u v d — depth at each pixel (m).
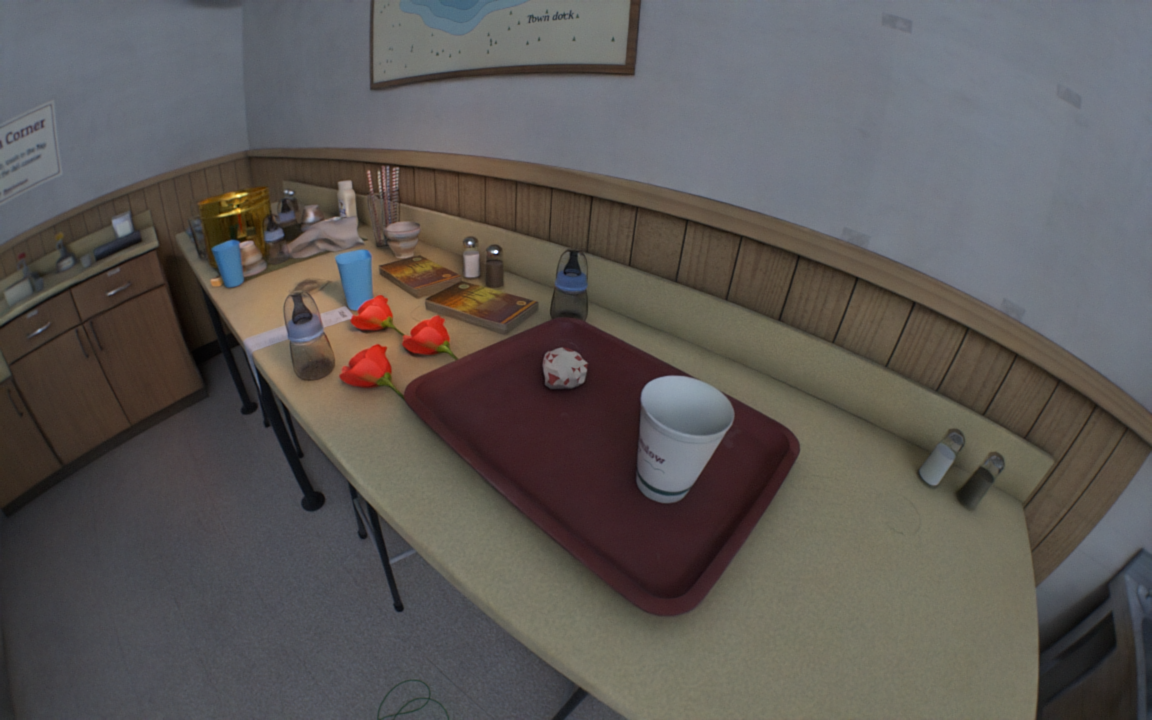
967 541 0.352
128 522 1.146
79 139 1.019
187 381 1.667
